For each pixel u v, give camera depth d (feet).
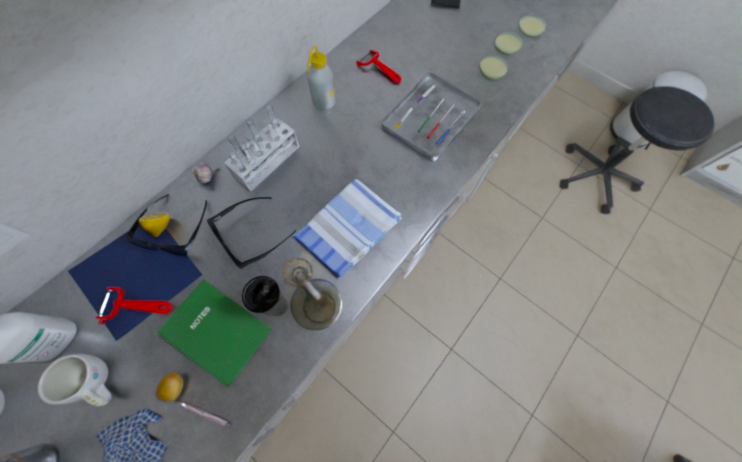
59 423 2.433
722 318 5.886
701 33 6.018
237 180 3.134
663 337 5.732
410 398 5.259
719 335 5.783
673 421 5.293
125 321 2.675
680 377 5.521
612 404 5.337
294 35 3.227
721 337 5.773
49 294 2.738
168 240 2.921
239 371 2.577
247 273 2.852
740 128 6.178
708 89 6.505
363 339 5.545
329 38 3.647
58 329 2.492
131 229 2.793
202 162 3.212
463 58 3.800
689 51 6.276
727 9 5.653
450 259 6.082
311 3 3.152
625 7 6.375
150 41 2.269
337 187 3.168
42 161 2.216
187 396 2.511
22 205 2.290
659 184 6.793
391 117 3.462
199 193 3.097
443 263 6.051
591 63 7.404
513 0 4.165
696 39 6.108
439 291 5.870
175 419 2.457
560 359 5.543
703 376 5.542
